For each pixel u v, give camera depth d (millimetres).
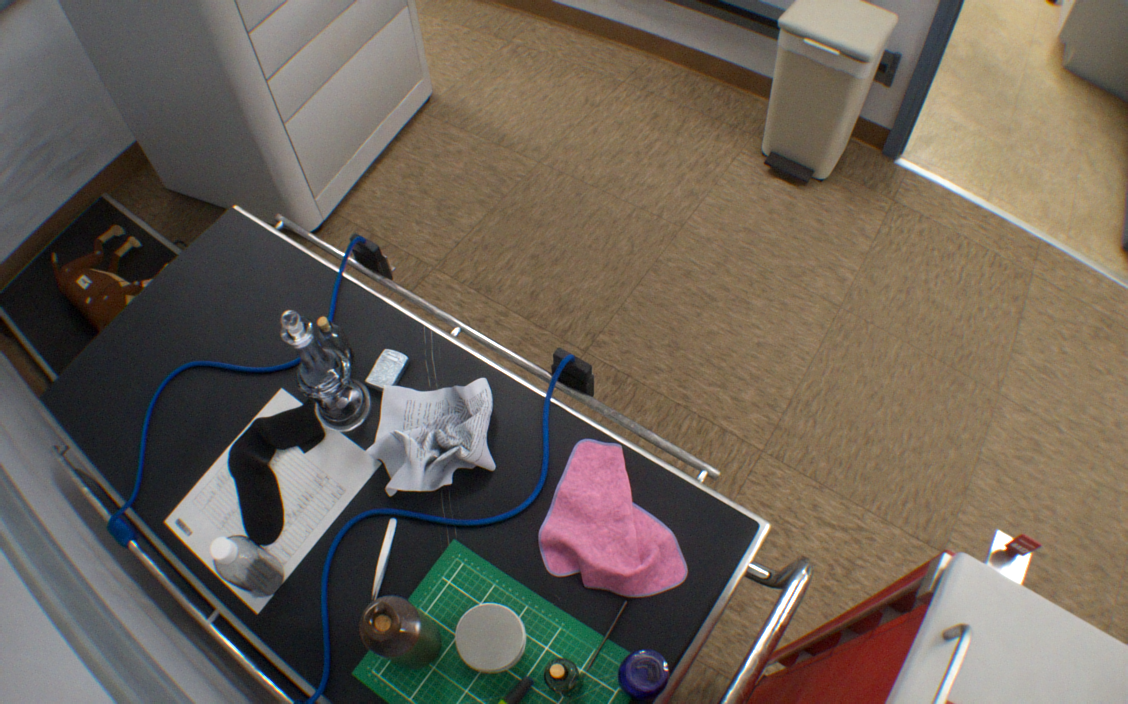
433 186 2088
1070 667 461
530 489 926
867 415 1644
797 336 1770
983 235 1947
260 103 1567
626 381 1716
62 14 1683
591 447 953
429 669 800
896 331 1770
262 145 1669
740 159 2119
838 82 1731
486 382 968
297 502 920
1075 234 1952
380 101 2034
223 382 1025
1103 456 1546
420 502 919
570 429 970
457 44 2497
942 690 427
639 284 1869
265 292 1114
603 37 2472
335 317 1082
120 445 969
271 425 978
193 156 1859
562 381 1041
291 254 1156
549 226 1986
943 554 556
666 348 1762
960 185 2061
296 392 1012
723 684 1333
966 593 503
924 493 1529
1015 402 1643
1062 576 1392
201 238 1188
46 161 1887
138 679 544
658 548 865
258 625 829
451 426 959
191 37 1400
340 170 1981
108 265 1914
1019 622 486
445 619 833
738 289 1853
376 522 905
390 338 1058
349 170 2018
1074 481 1516
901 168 2099
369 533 897
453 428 959
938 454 1580
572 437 964
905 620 624
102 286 1709
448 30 2554
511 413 986
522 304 1845
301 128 1744
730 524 891
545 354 1763
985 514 1491
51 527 799
